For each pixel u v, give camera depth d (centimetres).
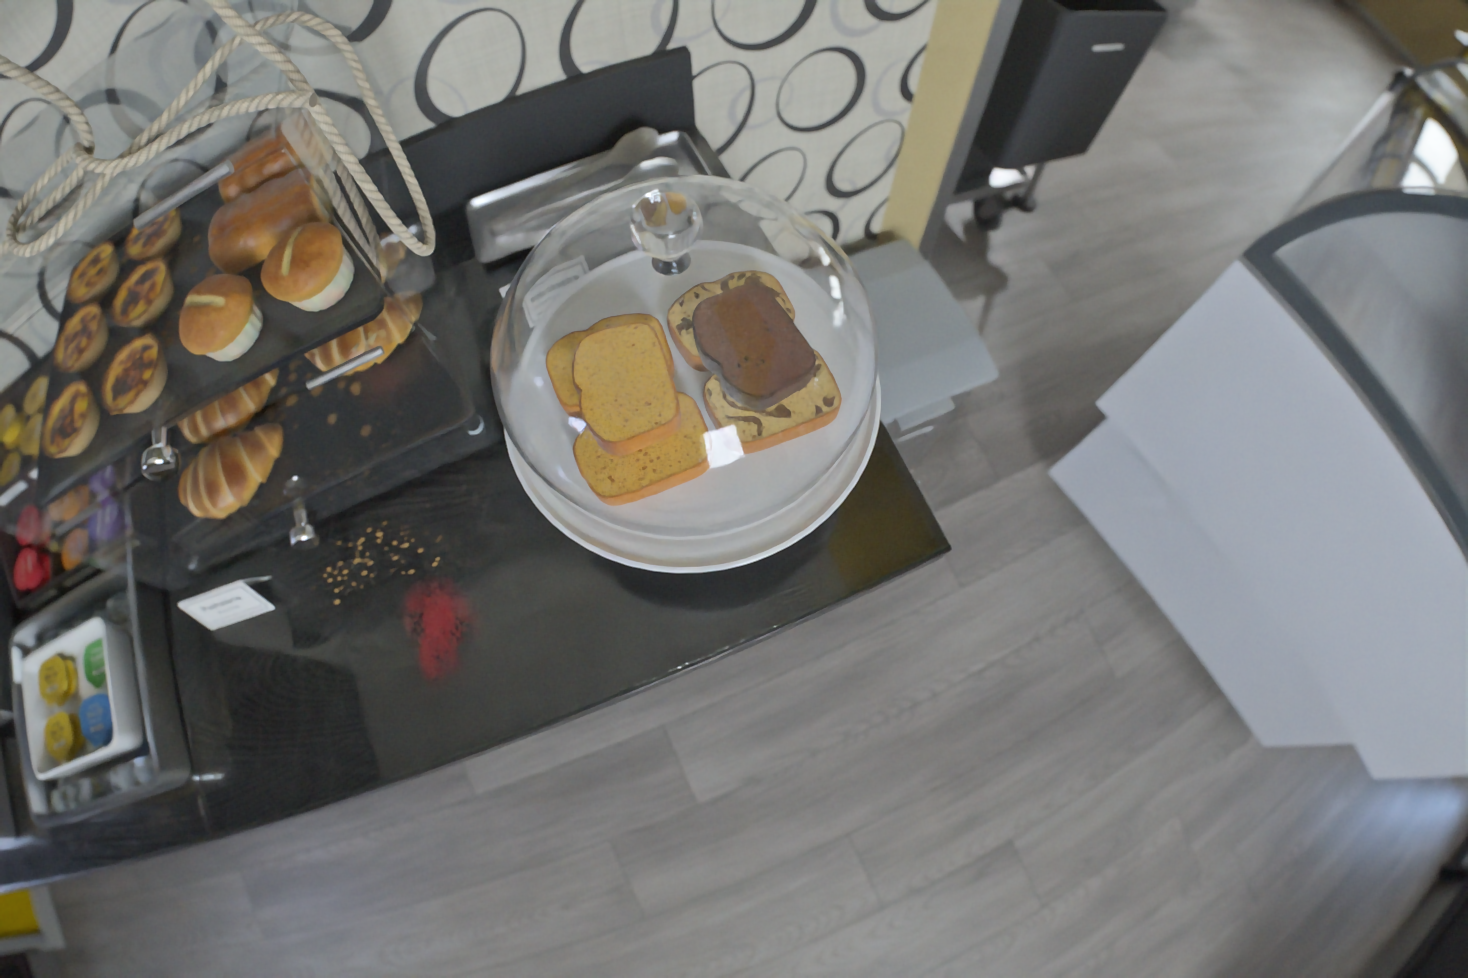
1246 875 115.0
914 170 99.3
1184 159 197.4
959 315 101.5
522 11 51.3
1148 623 138.5
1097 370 162.6
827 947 115.3
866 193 100.6
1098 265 175.8
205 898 111.7
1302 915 108.9
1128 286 173.4
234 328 35.5
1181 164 196.1
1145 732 129.5
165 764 41.6
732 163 83.3
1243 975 105.1
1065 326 167.4
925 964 113.2
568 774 128.1
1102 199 186.3
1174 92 214.2
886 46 72.6
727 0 59.1
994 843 122.3
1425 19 248.0
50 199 22.2
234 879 114.5
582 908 118.0
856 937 115.9
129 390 35.1
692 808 126.0
